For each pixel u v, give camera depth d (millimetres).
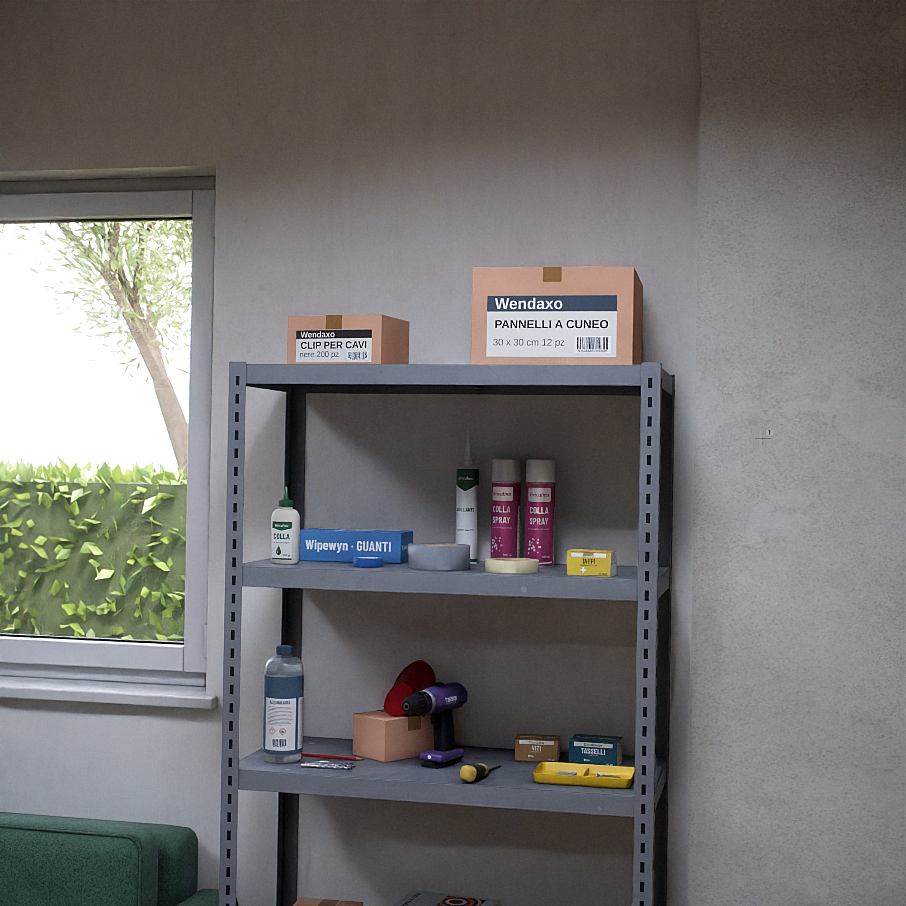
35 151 3580
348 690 3386
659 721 3225
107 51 3541
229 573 3031
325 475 3405
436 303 3353
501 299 2949
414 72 3372
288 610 3417
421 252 3362
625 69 3266
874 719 3052
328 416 3406
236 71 3468
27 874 3231
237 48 3468
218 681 3456
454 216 3347
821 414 3084
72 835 3228
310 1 3430
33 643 3664
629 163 3261
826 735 3073
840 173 3083
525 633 3297
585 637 3267
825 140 3090
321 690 3400
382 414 3377
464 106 3345
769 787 3097
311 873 3399
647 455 2845
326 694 3397
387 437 3374
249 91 3460
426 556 3006
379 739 3132
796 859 3082
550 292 2931
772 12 3118
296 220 3430
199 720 3465
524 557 3300
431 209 3359
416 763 3114
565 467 3282
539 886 3282
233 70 3470
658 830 3222
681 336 3230
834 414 3078
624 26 3267
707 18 3148
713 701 3125
